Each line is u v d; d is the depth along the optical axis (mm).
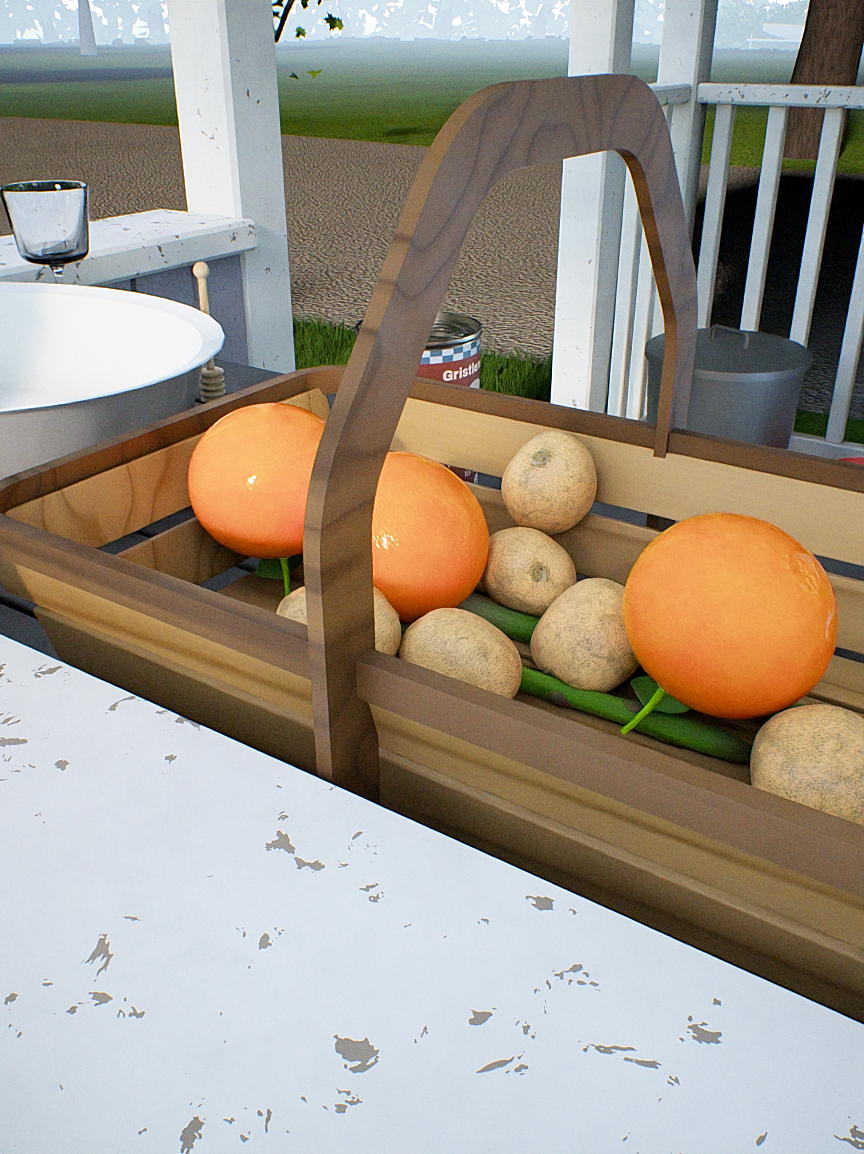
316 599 298
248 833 299
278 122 1272
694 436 493
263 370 941
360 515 302
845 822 254
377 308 288
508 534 480
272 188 1292
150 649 400
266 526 477
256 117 1240
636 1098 225
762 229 2328
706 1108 223
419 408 572
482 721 300
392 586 444
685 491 498
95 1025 241
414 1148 215
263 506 472
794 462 469
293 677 350
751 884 280
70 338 831
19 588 434
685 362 491
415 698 312
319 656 307
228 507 475
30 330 838
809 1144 215
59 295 826
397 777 357
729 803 263
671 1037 238
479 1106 223
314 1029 240
